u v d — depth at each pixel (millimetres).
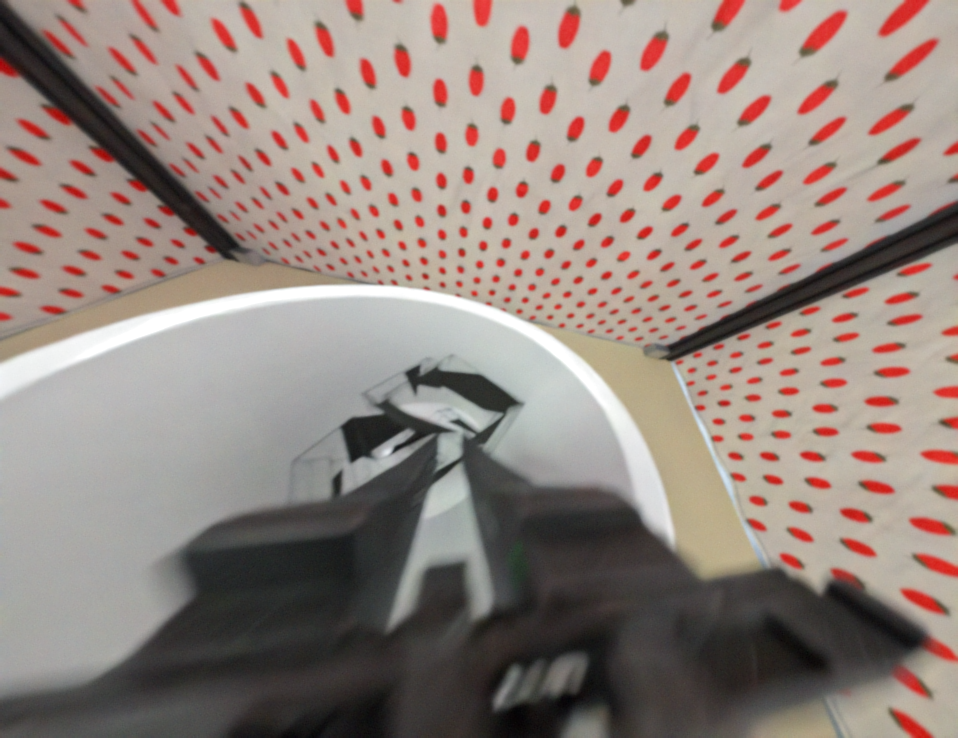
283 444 185
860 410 263
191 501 119
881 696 196
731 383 402
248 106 272
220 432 136
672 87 202
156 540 101
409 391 298
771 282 347
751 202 266
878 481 237
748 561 286
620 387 454
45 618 69
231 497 139
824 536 251
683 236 310
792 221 274
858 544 230
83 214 330
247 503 147
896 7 154
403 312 154
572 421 134
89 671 68
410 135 269
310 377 178
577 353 501
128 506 97
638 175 264
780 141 217
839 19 162
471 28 195
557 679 64
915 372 237
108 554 87
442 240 393
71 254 333
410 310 152
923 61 171
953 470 203
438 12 191
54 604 72
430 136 267
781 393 331
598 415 113
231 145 313
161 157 352
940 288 243
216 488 133
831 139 213
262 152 314
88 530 85
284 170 333
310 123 277
